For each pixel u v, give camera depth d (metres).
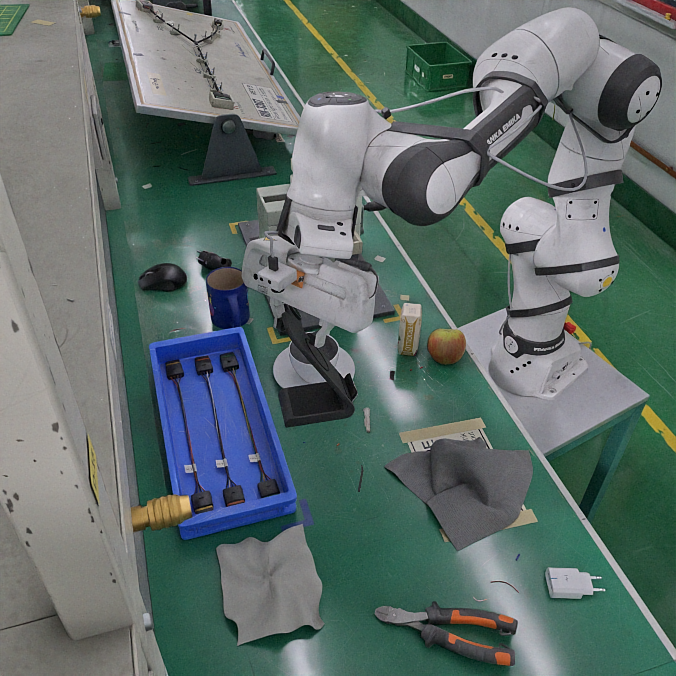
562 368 1.464
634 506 2.058
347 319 0.876
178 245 1.634
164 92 1.826
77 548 0.357
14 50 1.160
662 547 1.955
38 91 1.031
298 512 1.080
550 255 1.230
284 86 2.384
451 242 3.115
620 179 1.150
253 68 2.195
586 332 2.659
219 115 1.771
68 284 0.675
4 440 0.295
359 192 0.879
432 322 1.438
